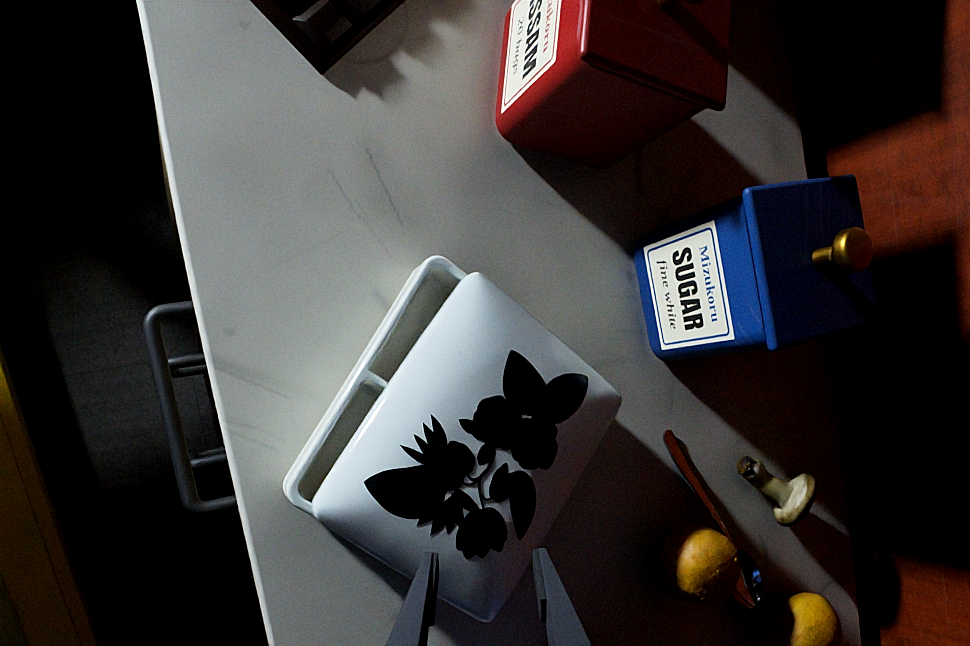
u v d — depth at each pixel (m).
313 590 0.357
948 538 0.475
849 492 0.547
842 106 0.479
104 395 1.025
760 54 0.466
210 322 0.332
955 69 0.404
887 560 0.526
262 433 0.344
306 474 0.345
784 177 0.478
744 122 0.462
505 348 0.345
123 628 1.047
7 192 0.960
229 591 1.109
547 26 0.327
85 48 0.991
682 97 0.319
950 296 0.439
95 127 1.002
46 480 0.997
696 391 0.454
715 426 0.461
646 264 0.415
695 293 0.383
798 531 0.496
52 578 0.878
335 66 0.351
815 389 0.497
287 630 0.352
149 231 1.041
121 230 1.025
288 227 0.345
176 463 0.411
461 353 0.337
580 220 0.413
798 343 0.349
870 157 0.468
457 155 0.380
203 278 0.330
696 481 0.449
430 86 0.372
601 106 0.336
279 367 0.346
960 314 0.435
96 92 1.000
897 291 0.473
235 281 0.336
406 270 0.371
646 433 0.439
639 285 0.428
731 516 0.470
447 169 0.378
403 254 0.370
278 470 0.348
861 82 0.461
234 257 0.335
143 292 1.041
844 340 0.521
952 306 0.439
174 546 1.073
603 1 0.295
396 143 0.366
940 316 0.448
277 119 0.341
